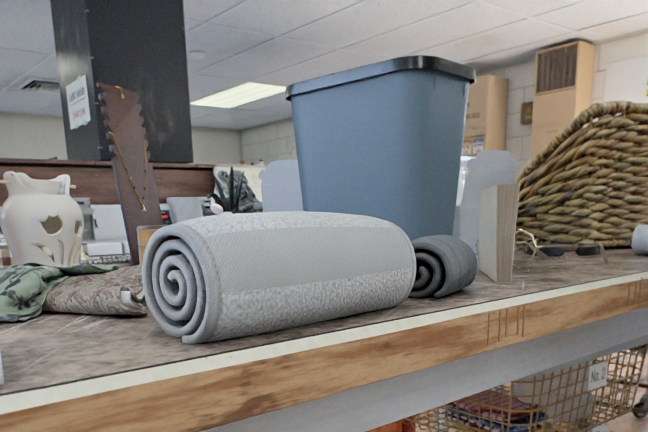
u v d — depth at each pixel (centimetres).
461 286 57.1
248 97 628.9
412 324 46.7
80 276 60.4
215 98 627.6
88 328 46.5
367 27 410.6
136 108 120.3
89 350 38.1
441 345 49.1
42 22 376.9
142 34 305.1
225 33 413.1
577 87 458.9
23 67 479.3
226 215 40.5
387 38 438.6
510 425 133.7
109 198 310.6
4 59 454.6
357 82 89.7
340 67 516.7
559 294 60.1
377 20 396.5
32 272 56.0
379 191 91.4
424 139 87.3
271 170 118.2
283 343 39.2
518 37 448.9
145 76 309.4
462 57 500.8
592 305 64.7
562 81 479.3
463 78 91.3
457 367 70.2
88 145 311.1
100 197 307.6
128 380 32.5
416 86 84.6
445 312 49.4
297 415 55.6
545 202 116.4
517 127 525.7
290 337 39.9
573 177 110.0
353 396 59.9
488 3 372.1
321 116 95.7
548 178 114.6
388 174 89.6
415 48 467.7
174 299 40.0
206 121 766.0
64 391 30.5
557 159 112.2
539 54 476.1
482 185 114.9
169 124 321.6
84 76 300.2
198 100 634.4
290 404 39.8
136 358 35.3
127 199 115.4
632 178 110.1
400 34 430.0
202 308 37.7
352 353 42.7
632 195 111.9
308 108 97.1
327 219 44.7
